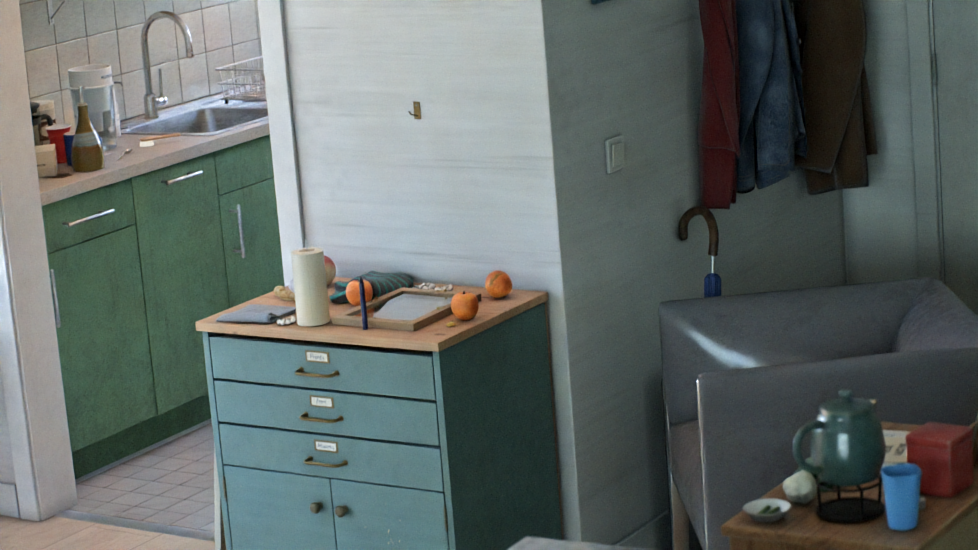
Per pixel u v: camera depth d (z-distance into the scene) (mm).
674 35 6094
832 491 4067
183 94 8287
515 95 5643
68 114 7801
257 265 7752
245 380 5665
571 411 5767
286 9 5945
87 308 7077
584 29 5715
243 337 5789
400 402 5431
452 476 5416
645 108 5986
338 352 5494
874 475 4066
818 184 6748
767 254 6613
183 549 6509
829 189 6750
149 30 8115
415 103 5800
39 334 6784
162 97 8023
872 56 6862
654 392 6108
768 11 6213
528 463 5688
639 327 6022
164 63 8196
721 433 5124
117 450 7323
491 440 5545
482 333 5487
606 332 5883
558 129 5640
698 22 6200
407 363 5395
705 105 6172
